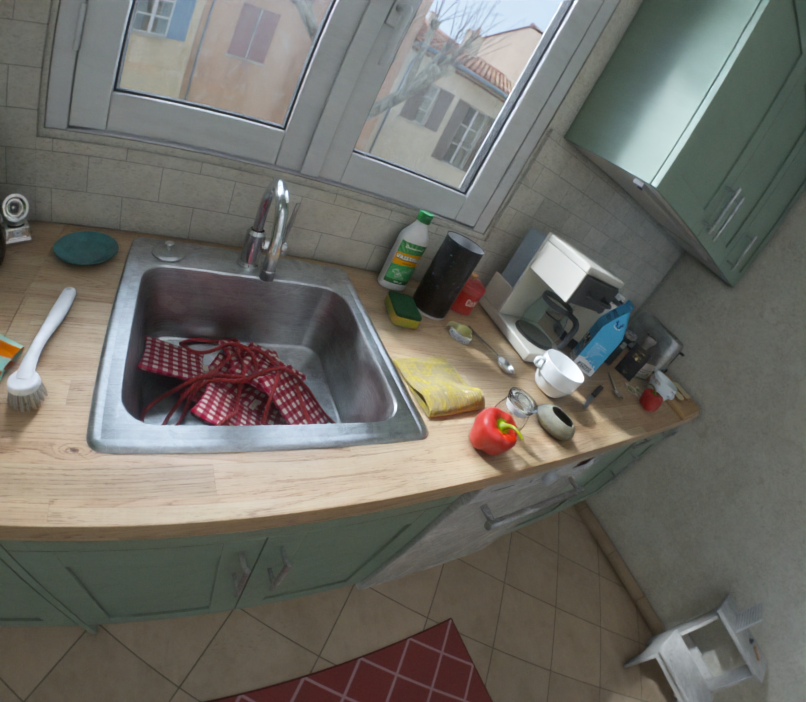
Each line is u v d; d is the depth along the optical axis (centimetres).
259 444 46.1
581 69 77.4
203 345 77.0
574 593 152.3
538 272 95.5
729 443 135.2
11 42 33.7
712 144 67.6
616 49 74.4
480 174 92.1
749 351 130.8
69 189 55.3
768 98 62.1
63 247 53.3
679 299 161.1
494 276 109.7
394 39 57.0
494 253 112.1
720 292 143.2
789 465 110.3
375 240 93.5
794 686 81.8
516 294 104.2
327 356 87.1
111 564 44.4
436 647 112.1
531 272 100.0
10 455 28.7
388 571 101.4
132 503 33.2
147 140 57.9
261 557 60.6
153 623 82.6
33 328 40.7
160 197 65.2
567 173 99.5
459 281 87.8
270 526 42.1
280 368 69.1
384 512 64.6
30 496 27.4
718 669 112.8
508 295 104.3
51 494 28.9
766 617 102.8
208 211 71.7
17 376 32.0
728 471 133.7
